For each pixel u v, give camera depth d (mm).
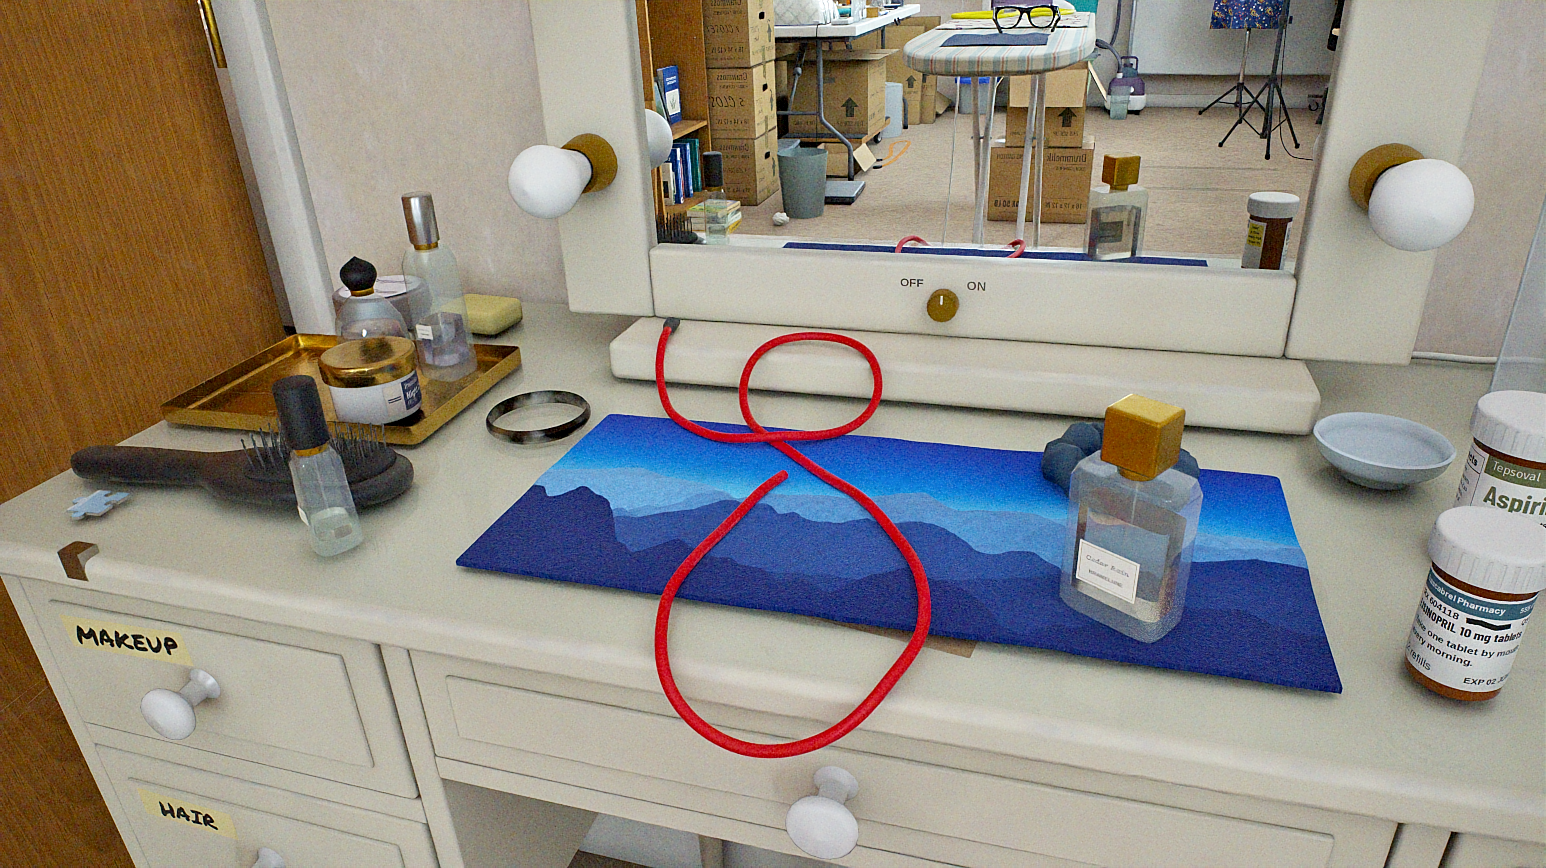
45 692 824
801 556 505
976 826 451
